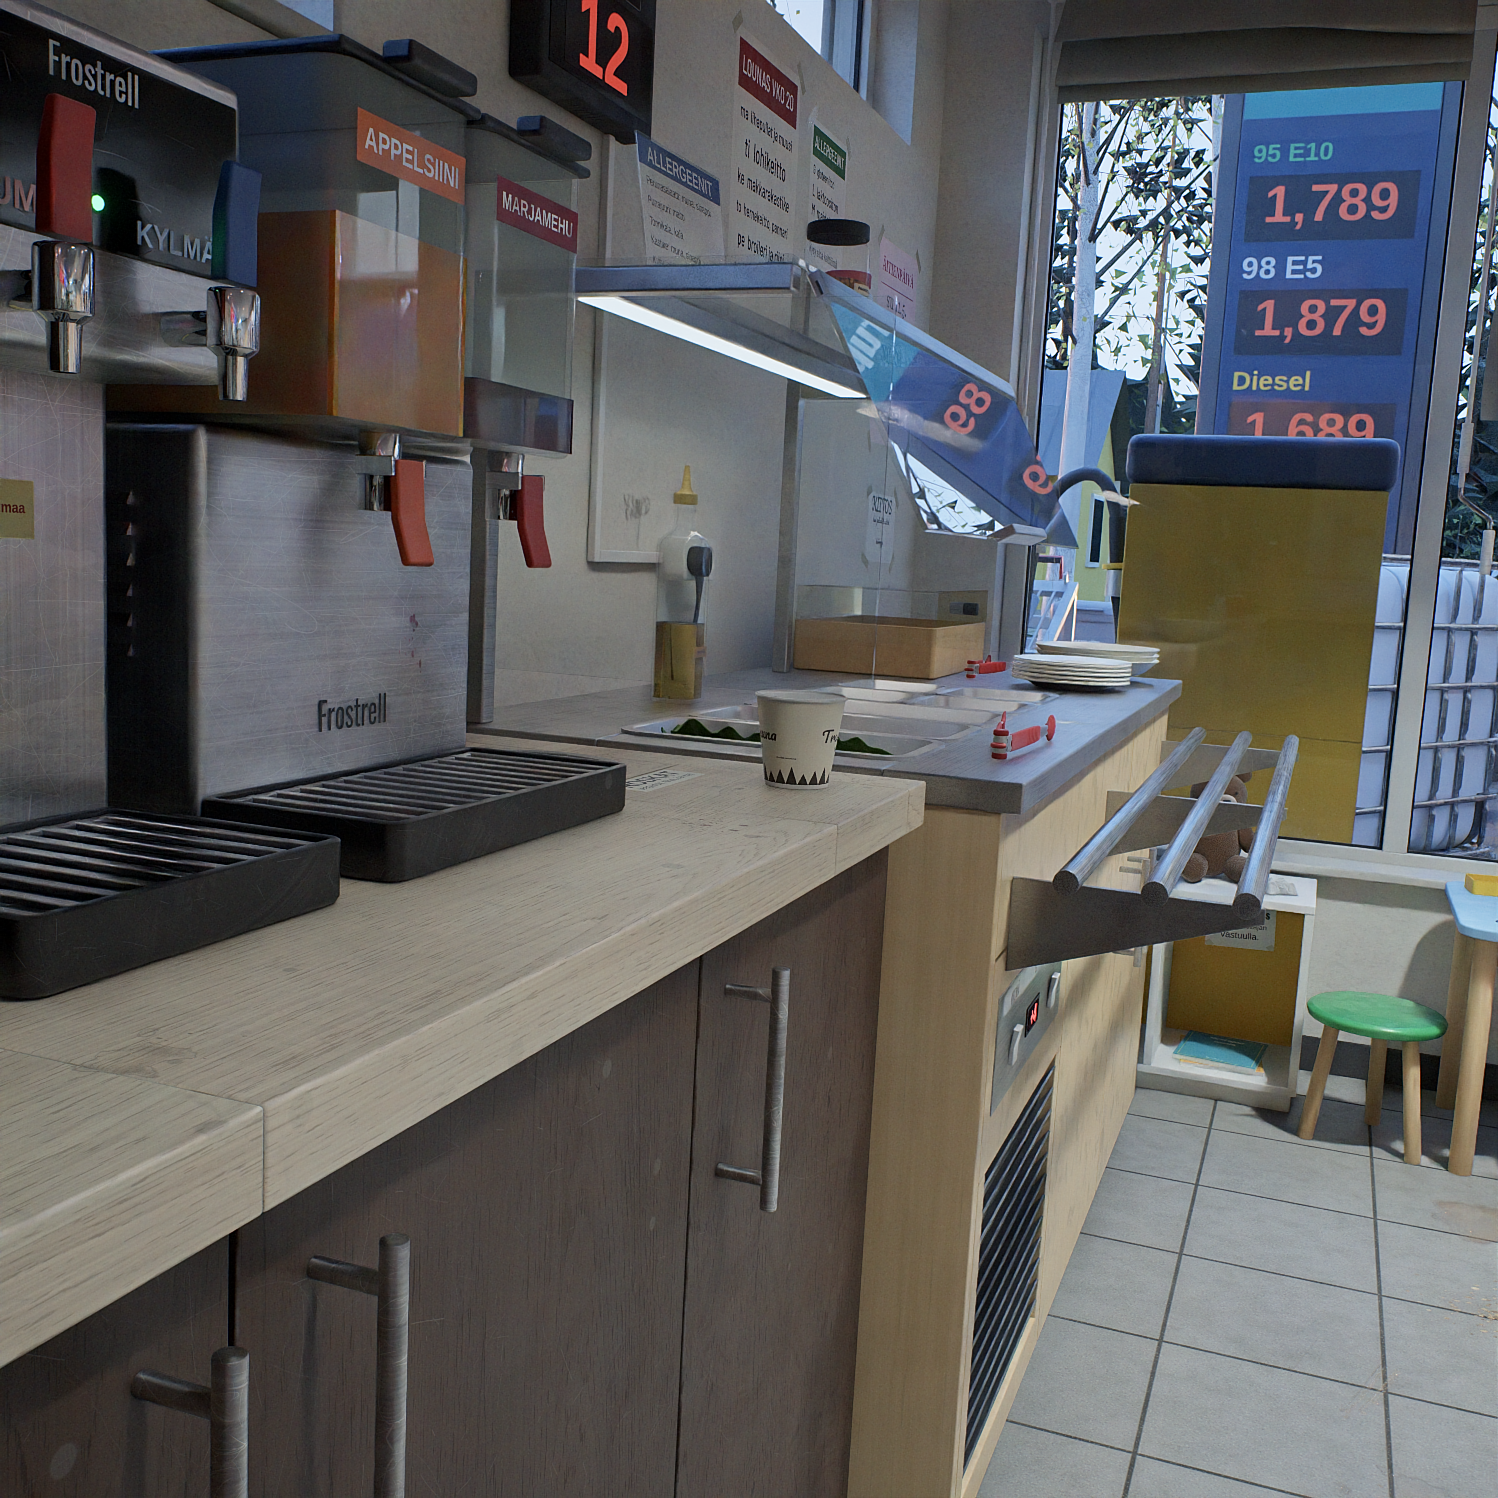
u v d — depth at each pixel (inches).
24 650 30.84
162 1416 20.71
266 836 31.45
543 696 76.60
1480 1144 117.09
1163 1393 79.31
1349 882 129.85
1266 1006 132.03
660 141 83.02
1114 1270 92.93
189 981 25.58
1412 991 128.91
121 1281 18.06
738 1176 39.94
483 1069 25.71
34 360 27.87
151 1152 18.60
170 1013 23.87
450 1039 24.61
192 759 34.90
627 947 30.75
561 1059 31.05
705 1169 39.49
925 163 131.96
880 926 53.59
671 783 49.45
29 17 25.33
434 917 30.69
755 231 96.96
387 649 41.38
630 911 32.03
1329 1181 108.38
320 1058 22.20
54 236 24.52
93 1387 19.42
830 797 48.38
